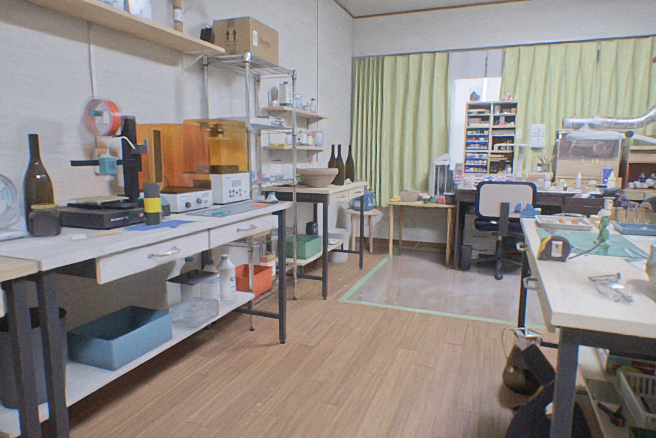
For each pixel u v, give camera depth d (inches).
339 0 160.64
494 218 134.64
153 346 65.36
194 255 93.32
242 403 68.13
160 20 80.14
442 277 137.99
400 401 69.01
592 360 66.44
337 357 83.64
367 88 179.91
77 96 65.46
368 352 85.84
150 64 78.53
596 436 60.83
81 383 55.78
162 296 84.98
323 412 65.94
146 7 68.62
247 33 89.50
